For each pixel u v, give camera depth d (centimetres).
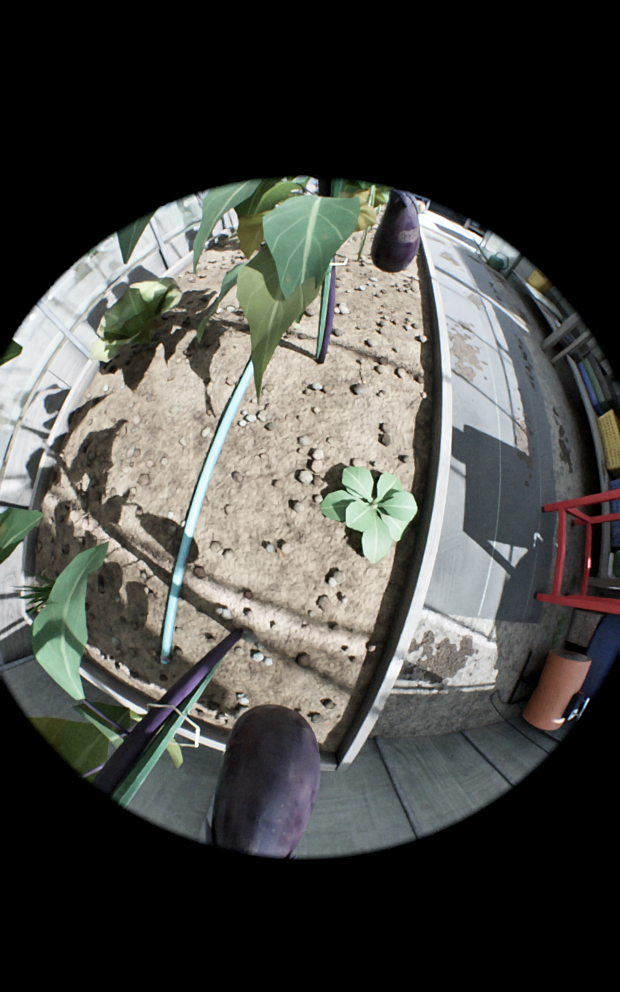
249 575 35.2
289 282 13.2
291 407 37.7
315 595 34.5
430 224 122.9
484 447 76.4
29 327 35.1
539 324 97.4
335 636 34.1
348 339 40.0
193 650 33.3
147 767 6.8
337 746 31.8
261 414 36.6
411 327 41.4
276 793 5.2
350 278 43.9
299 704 32.7
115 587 34.1
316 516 35.9
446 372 35.8
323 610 33.9
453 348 82.0
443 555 71.5
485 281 99.0
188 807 23.2
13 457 28.3
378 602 35.0
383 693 29.5
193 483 36.0
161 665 33.0
